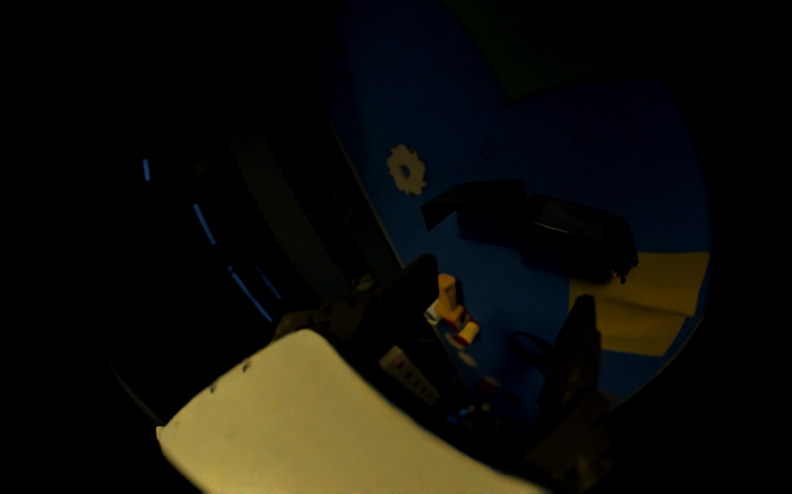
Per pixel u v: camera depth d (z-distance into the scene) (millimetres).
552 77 82
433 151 251
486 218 251
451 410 977
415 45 148
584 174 116
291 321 80
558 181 144
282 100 2839
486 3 58
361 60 214
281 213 368
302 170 799
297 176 789
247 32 342
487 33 89
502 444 2899
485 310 378
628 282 104
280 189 360
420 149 267
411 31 134
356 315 69
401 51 166
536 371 335
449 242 347
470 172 228
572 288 179
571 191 137
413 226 409
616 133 66
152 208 165
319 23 185
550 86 90
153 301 121
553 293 216
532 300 256
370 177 422
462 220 291
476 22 84
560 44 51
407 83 200
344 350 51
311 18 900
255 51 1488
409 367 583
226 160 287
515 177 183
